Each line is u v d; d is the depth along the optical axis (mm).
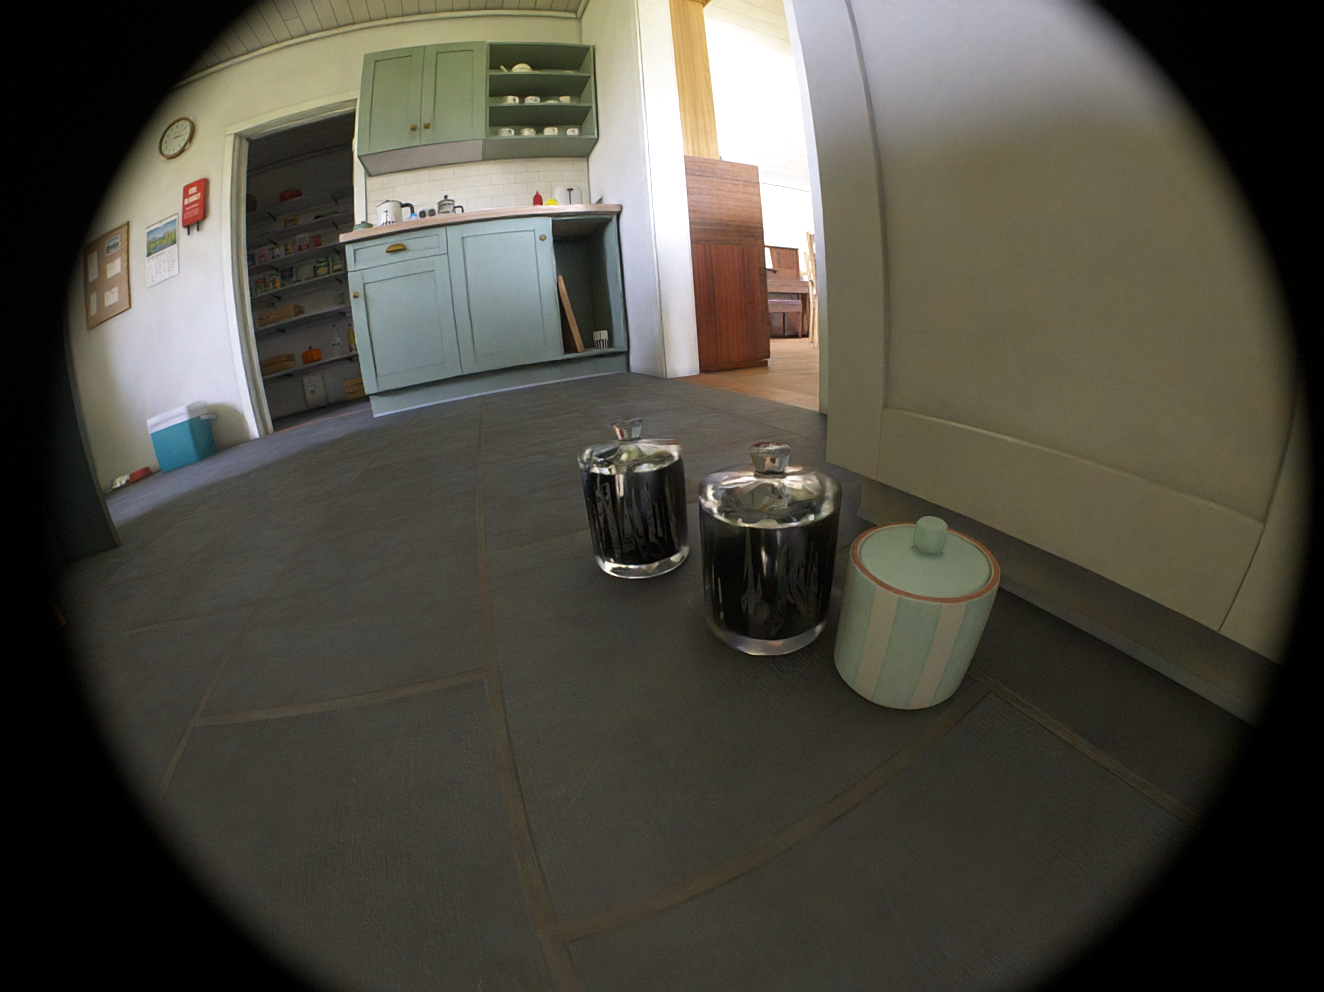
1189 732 115
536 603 367
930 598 193
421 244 1591
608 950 108
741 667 280
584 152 2150
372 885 117
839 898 123
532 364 2055
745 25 2739
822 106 289
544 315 1946
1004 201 196
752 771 200
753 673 273
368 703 240
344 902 102
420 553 465
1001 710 200
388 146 1499
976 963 71
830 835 155
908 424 323
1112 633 212
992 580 197
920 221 262
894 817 156
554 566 428
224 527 567
